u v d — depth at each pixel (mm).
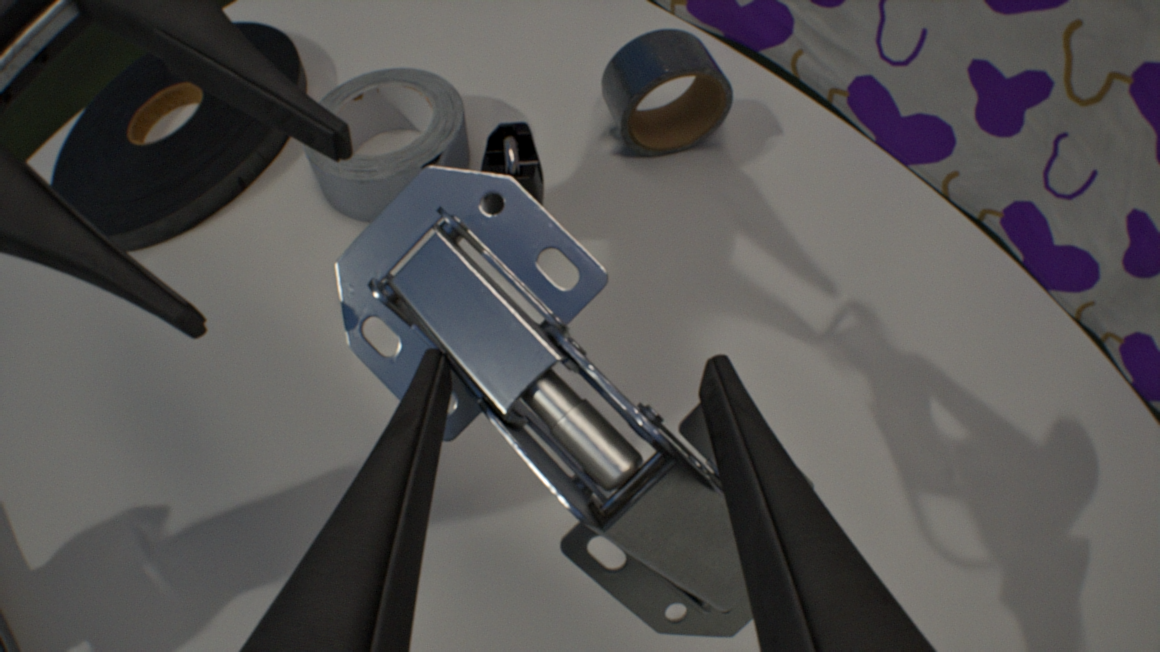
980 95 368
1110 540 327
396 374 110
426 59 468
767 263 402
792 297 392
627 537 87
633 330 368
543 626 285
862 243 422
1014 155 382
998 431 362
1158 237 300
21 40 83
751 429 85
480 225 110
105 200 346
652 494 85
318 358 338
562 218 401
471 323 94
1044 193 384
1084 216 359
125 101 396
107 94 400
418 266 99
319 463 310
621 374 354
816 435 348
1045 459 355
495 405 90
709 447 113
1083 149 328
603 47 495
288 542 288
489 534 304
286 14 494
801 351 374
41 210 74
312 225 380
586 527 113
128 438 298
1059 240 394
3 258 340
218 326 340
